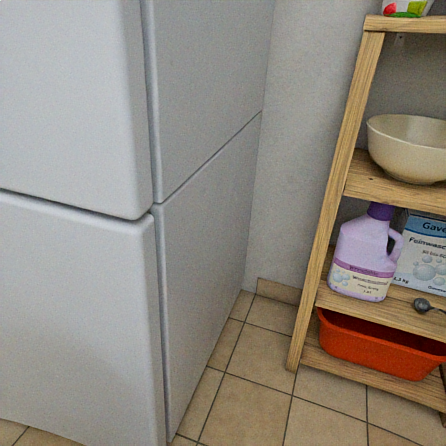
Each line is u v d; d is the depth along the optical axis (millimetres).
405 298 932
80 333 608
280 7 854
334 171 719
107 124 385
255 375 1043
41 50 366
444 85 832
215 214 764
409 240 901
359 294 904
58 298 577
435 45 802
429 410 1003
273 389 1010
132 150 400
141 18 364
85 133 400
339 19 830
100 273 513
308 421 943
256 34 759
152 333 574
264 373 1050
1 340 700
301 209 1099
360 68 616
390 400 1013
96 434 779
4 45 377
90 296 548
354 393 1020
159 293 594
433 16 688
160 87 426
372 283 877
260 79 878
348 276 889
